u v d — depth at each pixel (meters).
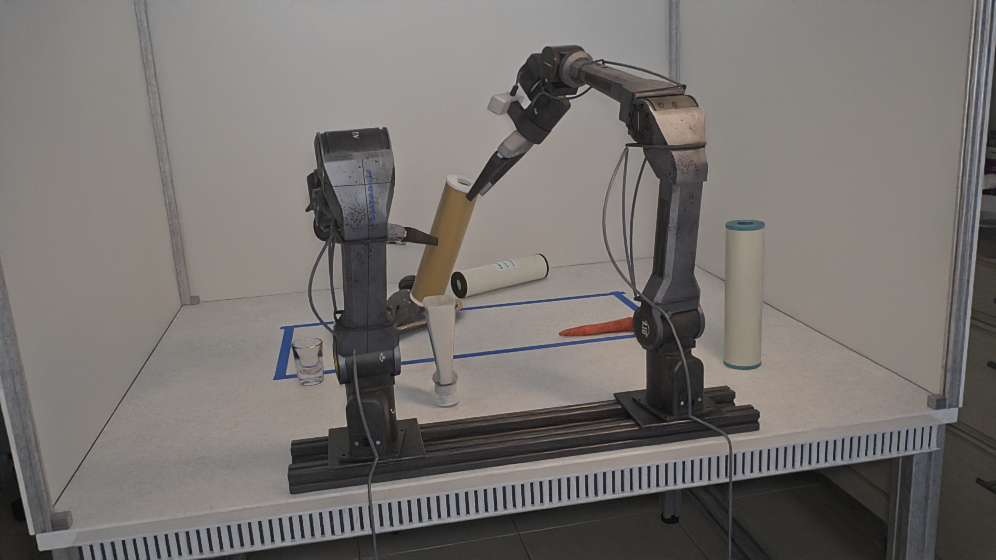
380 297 1.055
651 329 1.176
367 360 1.109
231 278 2.086
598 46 2.113
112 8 1.687
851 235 1.480
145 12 1.893
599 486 1.142
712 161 2.007
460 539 2.408
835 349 1.520
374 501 1.087
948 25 1.197
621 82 1.183
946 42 1.205
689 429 1.200
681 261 1.150
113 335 1.466
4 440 2.889
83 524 1.066
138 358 1.614
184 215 2.030
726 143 1.925
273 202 2.060
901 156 1.327
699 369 1.178
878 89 1.366
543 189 2.176
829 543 2.286
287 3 1.957
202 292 2.082
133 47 1.832
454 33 2.042
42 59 1.249
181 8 1.919
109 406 1.402
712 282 2.000
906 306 1.351
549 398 1.375
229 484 1.148
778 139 1.694
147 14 1.910
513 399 1.380
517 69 2.090
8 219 1.065
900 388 1.336
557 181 2.178
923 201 1.287
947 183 1.231
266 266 2.095
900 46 1.303
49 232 1.205
